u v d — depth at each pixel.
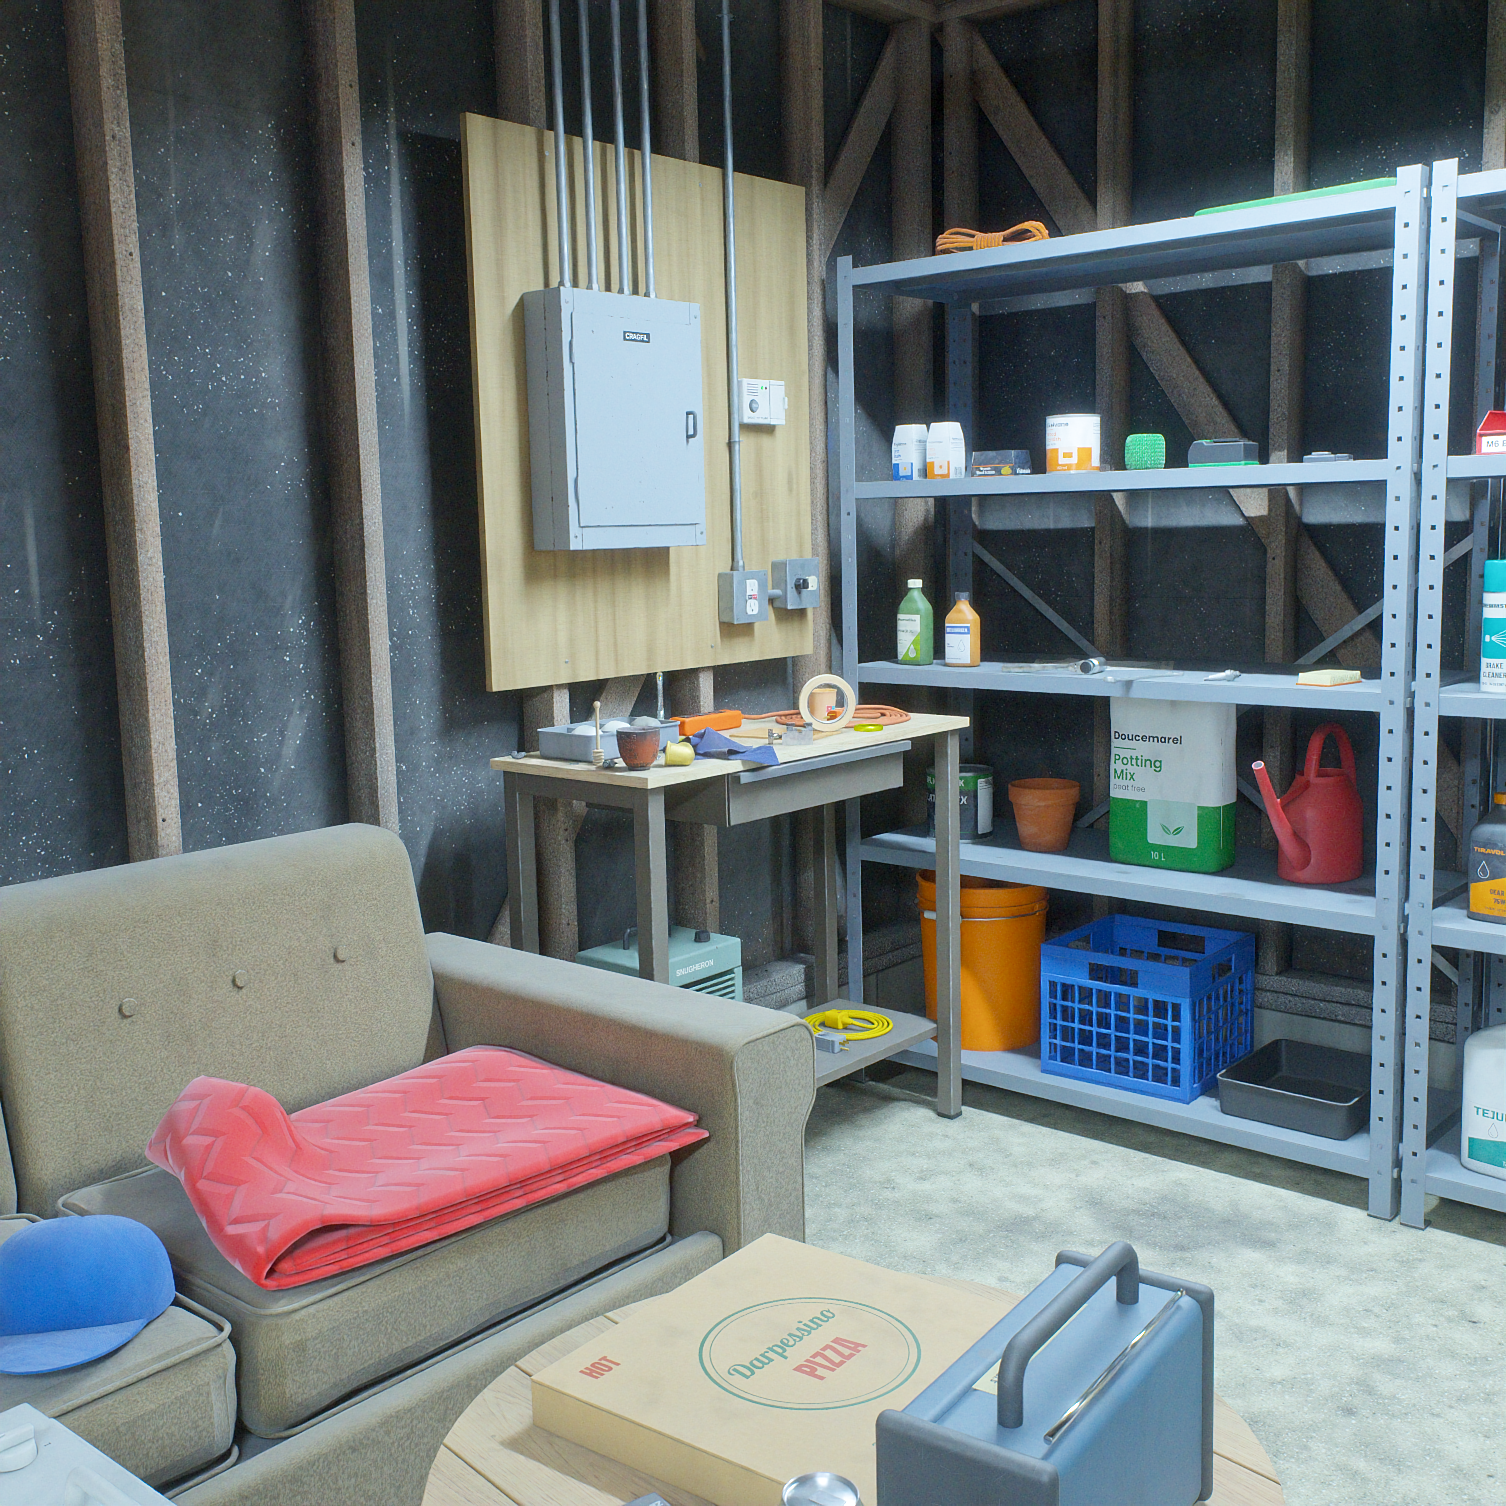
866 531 3.912
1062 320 3.804
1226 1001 3.636
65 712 2.449
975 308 3.937
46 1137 2.120
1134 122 3.636
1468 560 3.194
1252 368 3.519
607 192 3.062
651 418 3.042
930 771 3.648
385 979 2.532
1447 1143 3.023
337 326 2.706
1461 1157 2.916
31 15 2.346
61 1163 2.128
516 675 2.972
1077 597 3.858
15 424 2.365
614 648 3.155
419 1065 2.555
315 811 2.791
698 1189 2.274
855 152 3.751
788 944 3.795
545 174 2.945
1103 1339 1.241
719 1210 2.251
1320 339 3.417
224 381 2.609
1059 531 3.871
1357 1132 3.084
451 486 2.965
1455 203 2.671
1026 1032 3.614
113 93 2.351
